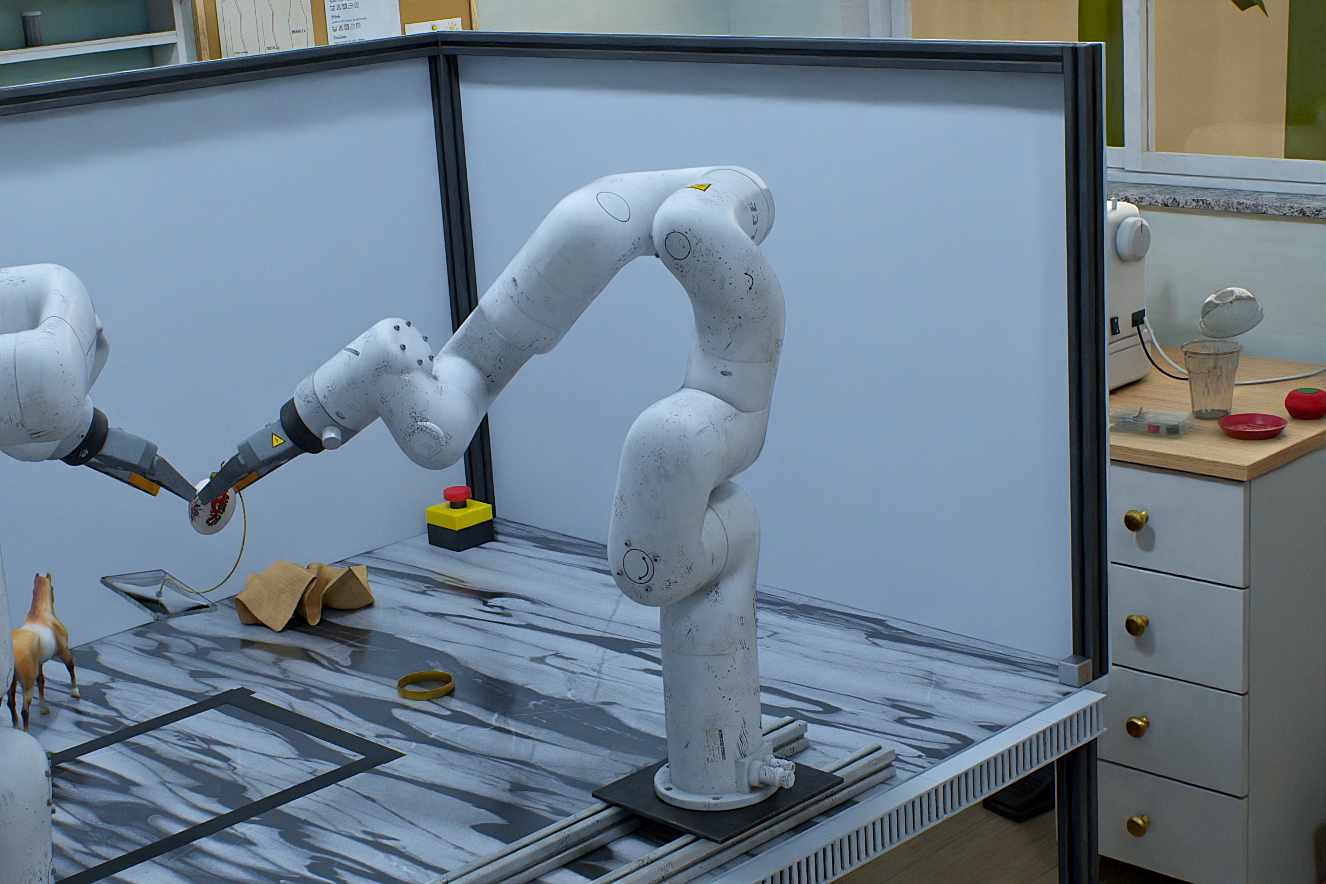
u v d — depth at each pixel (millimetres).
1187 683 3324
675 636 2126
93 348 1746
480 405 2207
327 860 2174
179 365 2880
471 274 3169
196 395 2905
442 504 3162
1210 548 3239
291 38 3721
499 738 2448
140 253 2815
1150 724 3388
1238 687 3261
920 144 2544
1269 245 3761
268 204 2942
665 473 1995
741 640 2125
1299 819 3443
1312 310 3733
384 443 3139
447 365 2220
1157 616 3333
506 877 2085
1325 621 3414
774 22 4418
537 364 3123
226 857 2195
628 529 2033
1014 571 2588
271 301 2968
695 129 2796
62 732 2547
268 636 2823
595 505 3103
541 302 2073
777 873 2103
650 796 2185
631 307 2957
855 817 2201
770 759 2172
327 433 2176
